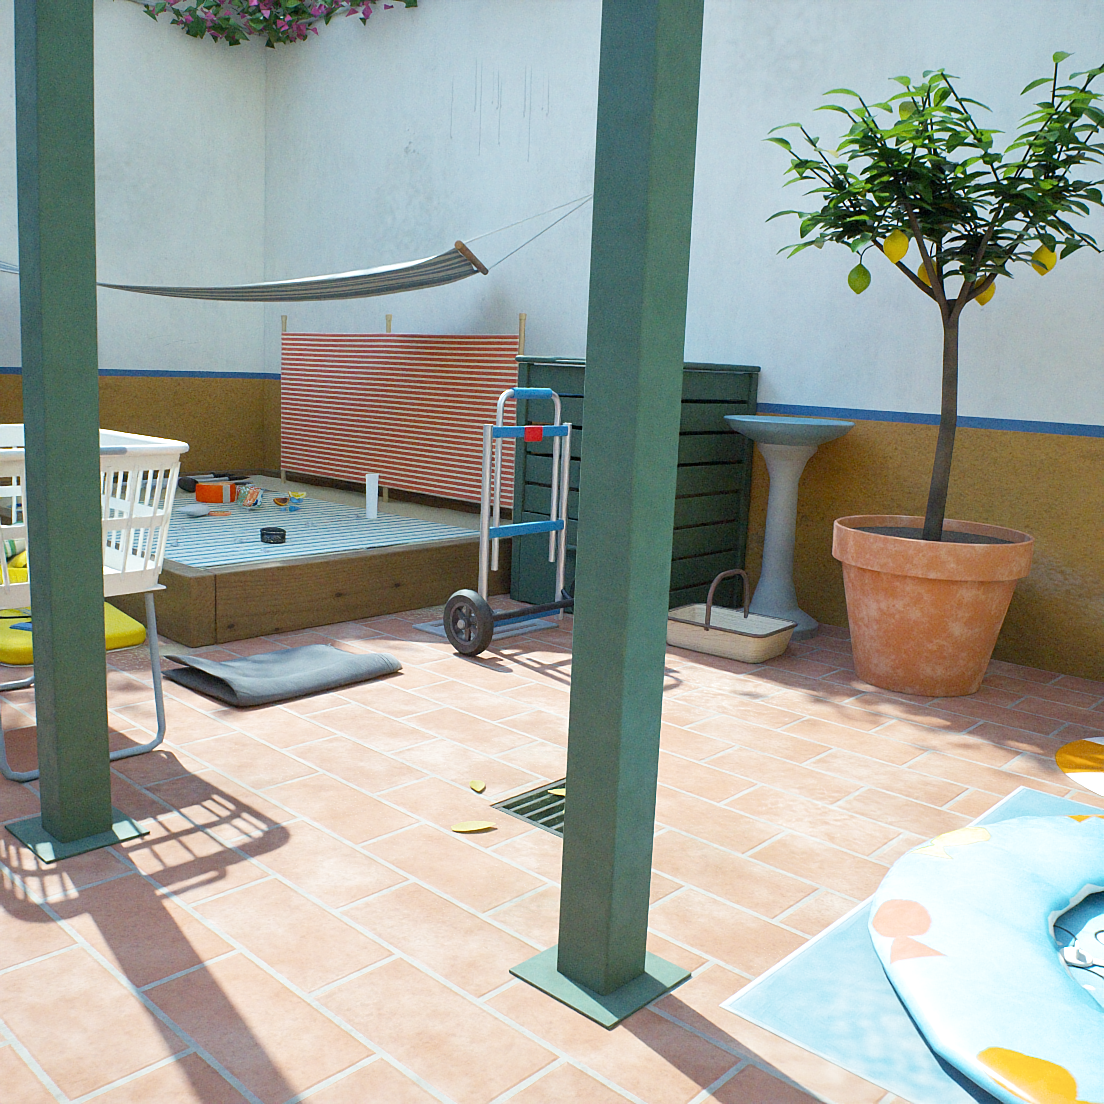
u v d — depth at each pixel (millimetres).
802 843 1683
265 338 5142
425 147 4232
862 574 2518
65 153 1416
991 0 2700
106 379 4612
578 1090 1078
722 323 3362
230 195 4909
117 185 4518
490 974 1283
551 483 3216
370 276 3461
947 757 2098
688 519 3132
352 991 1234
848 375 3084
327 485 4783
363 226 4547
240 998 1208
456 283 4182
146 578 1912
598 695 1198
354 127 4528
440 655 2688
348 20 4490
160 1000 1196
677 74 1089
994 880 1462
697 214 3385
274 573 2792
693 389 3056
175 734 2046
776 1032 1186
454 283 4190
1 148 4154
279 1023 1166
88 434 1498
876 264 2991
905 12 2858
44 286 1423
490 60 3942
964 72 2767
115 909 1389
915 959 1266
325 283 3492
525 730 2160
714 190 3333
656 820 1750
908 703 2445
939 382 2900
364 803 1768
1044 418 2719
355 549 3249
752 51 3192
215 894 1443
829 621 3202
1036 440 2738
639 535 1155
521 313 3721
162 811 1698
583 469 1181
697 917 1439
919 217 2533
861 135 2263
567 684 2488
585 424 1173
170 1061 1091
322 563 2900
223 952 1302
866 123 2248
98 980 1227
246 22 4504
